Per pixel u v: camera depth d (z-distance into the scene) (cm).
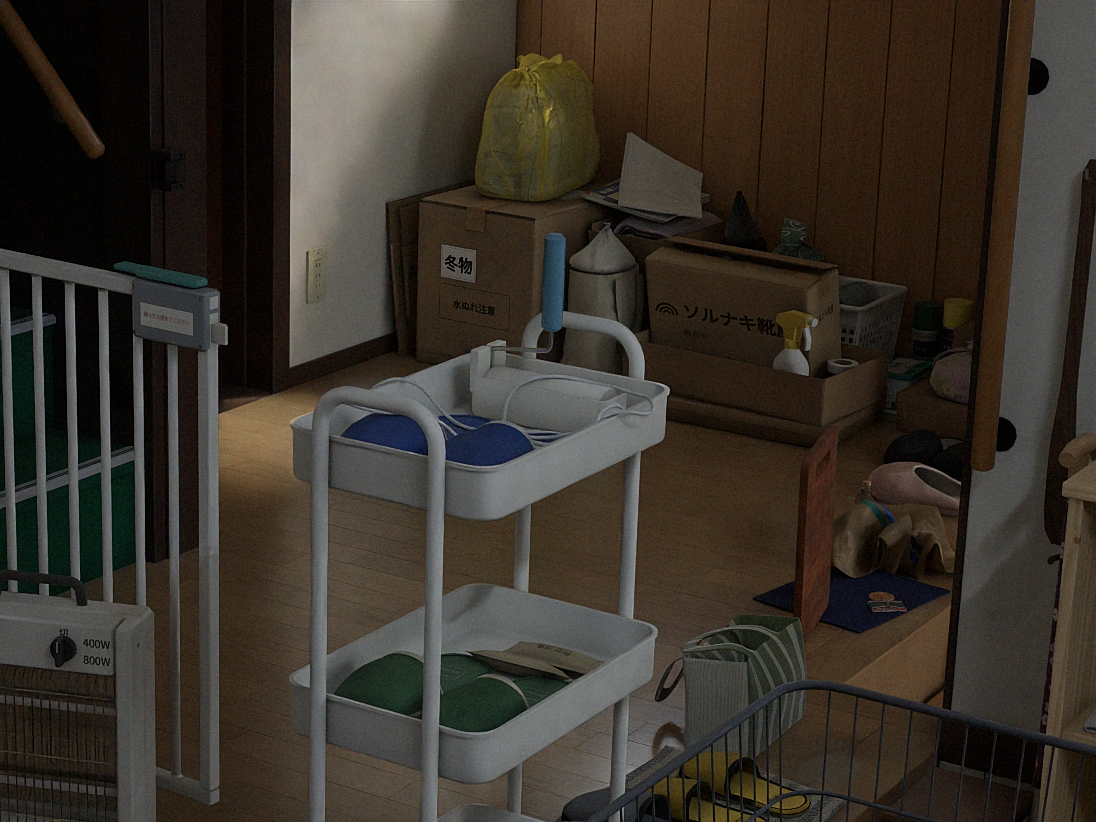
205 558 331.9
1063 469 356.4
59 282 441.9
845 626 426.9
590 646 307.3
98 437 445.4
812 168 578.8
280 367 551.0
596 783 363.9
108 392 336.7
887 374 551.0
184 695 389.5
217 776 341.6
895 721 389.5
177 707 342.1
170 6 421.6
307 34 540.1
